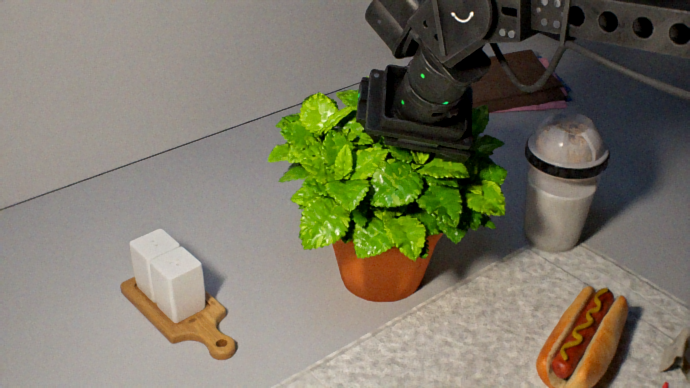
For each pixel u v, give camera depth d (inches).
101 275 39.72
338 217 33.91
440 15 26.98
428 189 34.23
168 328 36.12
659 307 38.13
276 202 44.89
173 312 36.15
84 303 38.08
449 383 34.15
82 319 37.21
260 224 43.23
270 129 51.31
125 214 43.80
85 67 43.39
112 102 45.33
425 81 29.49
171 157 48.49
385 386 33.97
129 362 35.10
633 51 61.41
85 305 37.97
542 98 54.20
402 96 31.32
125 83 45.31
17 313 37.48
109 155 46.73
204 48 47.51
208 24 46.95
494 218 43.94
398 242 33.78
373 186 33.61
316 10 51.43
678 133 51.56
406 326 36.88
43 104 42.84
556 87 55.29
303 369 34.69
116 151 46.90
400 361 35.13
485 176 35.54
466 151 33.22
